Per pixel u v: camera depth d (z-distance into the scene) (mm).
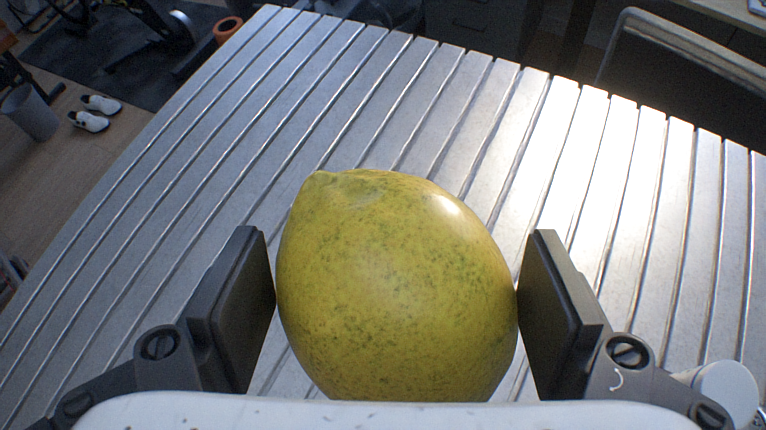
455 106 624
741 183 518
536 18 1768
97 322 498
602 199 525
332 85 668
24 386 457
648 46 665
